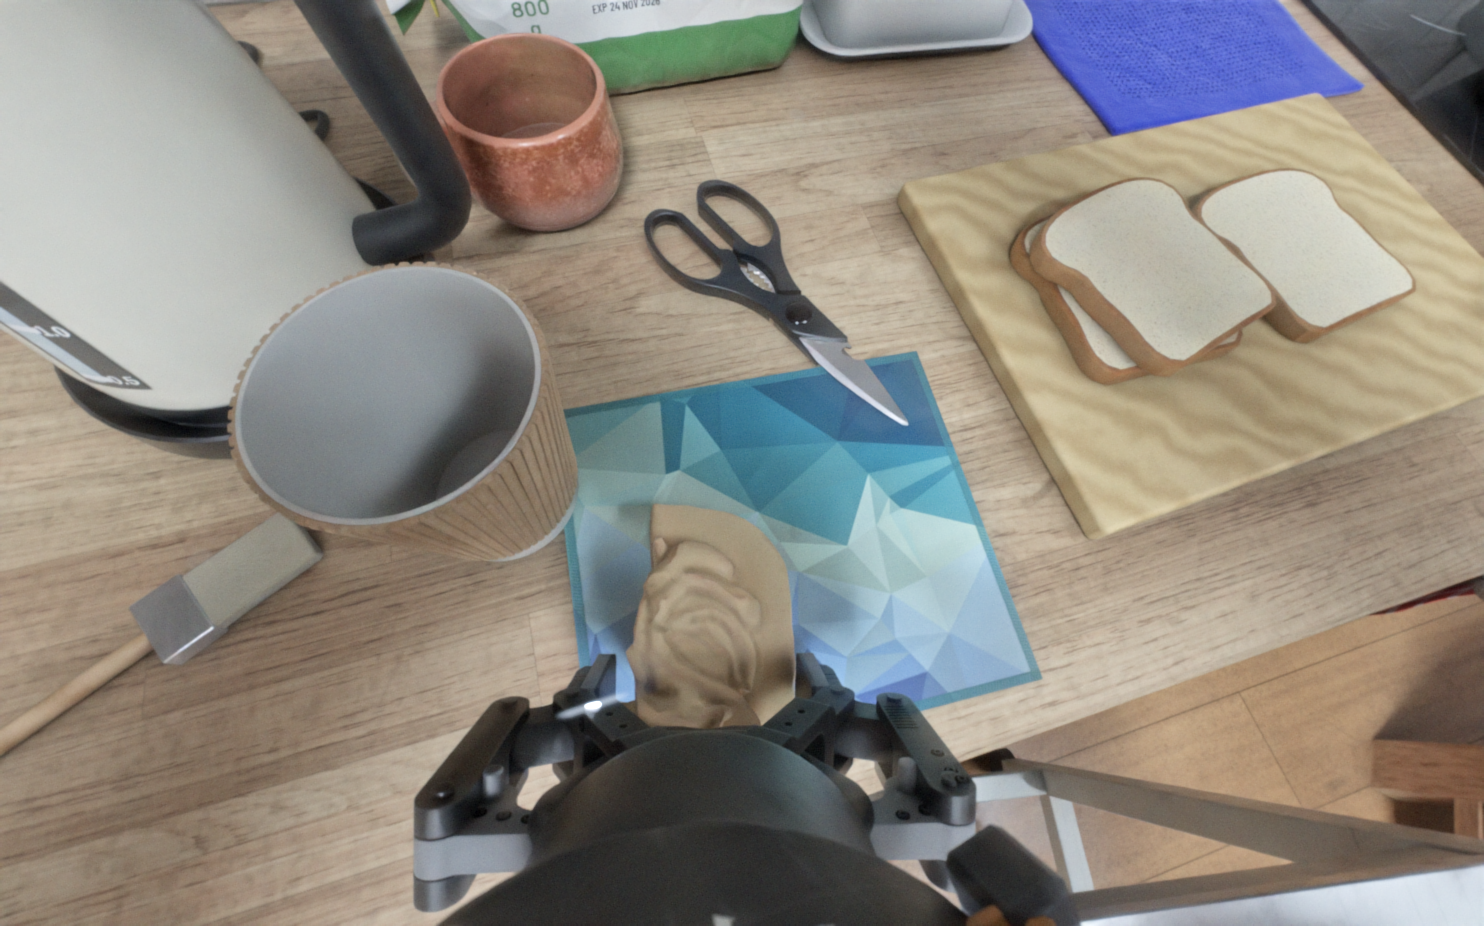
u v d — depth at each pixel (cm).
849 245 37.7
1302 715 117.1
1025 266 34.6
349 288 21.1
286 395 20.8
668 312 34.8
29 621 26.1
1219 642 29.3
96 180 18.9
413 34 42.6
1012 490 31.8
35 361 30.9
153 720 25.0
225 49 21.9
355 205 28.4
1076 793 82.6
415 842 13.3
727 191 37.9
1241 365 33.9
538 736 18.3
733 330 34.6
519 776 17.9
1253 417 32.5
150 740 24.7
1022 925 6.9
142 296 21.8
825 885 6.3
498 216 34.0
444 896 13.3
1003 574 30.0
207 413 27.4
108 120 18.4
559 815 10.9
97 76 17.8
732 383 33.0
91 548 27.5
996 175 38.5
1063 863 87.0
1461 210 42.9
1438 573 31.6
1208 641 29.3
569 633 27.4
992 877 7.5
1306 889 36.1
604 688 21.1
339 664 26.3
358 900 23.1
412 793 24.6
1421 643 124.5
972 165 41.3
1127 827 107.3
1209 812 60.4
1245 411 32.6
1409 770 107.9
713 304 35.2
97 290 21.0
